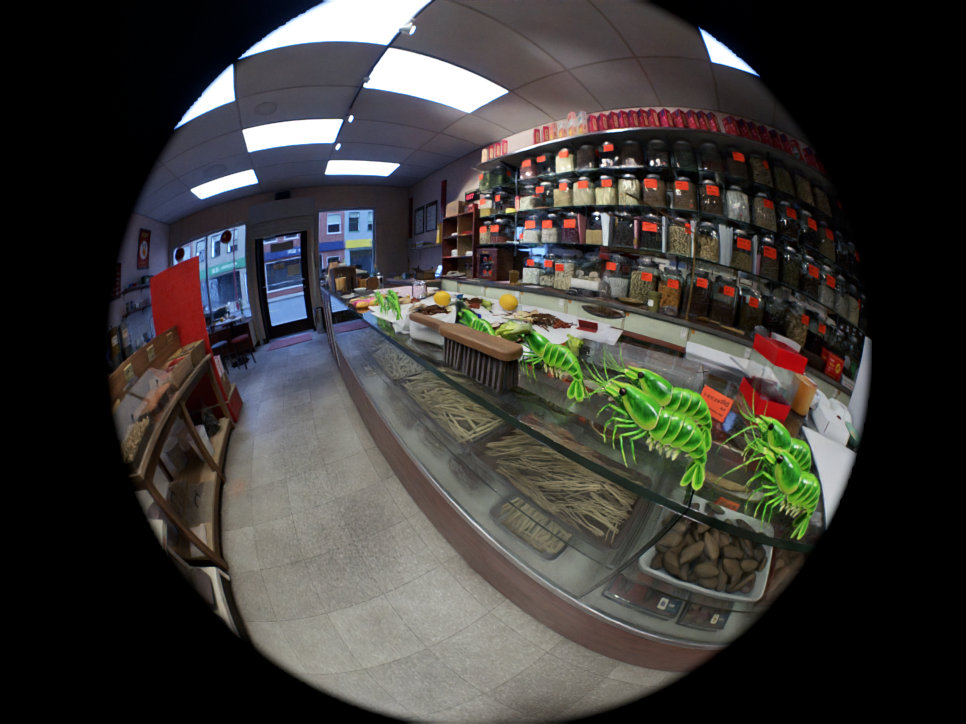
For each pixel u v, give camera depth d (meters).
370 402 1.025
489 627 0.442
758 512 0.243
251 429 1.245
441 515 0.679
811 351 0.494
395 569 0.660
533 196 2.118
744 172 0.596
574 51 0.612
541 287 2.145
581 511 0.289
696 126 0.674
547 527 0.422
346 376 1.676
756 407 0.217
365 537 0.782
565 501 0.335
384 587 0.561
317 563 0.559
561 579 0.327
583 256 2.109
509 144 2.295
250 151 1.004
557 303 1.899
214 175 0.871
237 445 1.028
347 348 1.543
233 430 1.148
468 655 0.307
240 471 0.839
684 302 1.364
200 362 0.816
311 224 3.182
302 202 2.822
